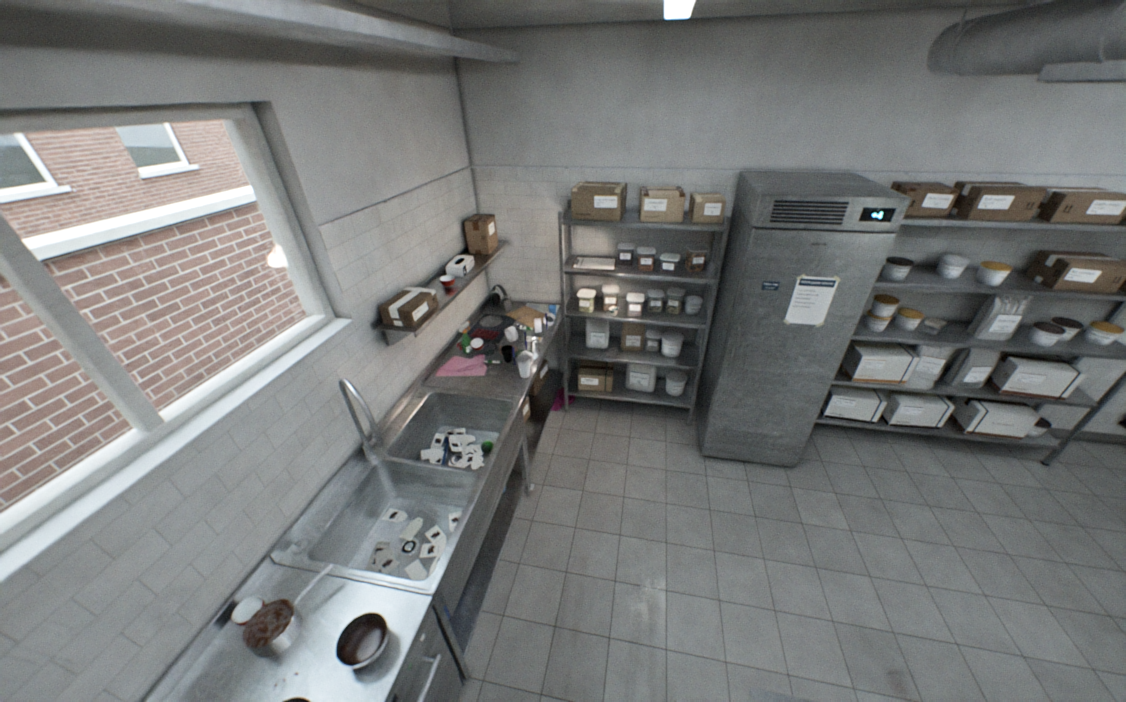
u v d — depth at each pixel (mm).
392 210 2133
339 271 1806
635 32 2385
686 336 3424
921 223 2341
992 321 2645
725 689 1951
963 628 2154
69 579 1013
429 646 1527
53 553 980
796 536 2607
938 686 1949
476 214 2998
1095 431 3204
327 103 1666
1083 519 2679
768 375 2631
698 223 2614
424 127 2363
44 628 977
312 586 1445
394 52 2045
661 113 2583
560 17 2195
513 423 2282
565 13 2081
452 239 2806
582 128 2714
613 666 2035
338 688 1256
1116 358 2546
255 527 1510
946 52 1814
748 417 2848
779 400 2721
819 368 2535
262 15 911
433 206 2526
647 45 2408
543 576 2416
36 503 1022
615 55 2463
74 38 941
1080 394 2835
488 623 2208
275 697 1239
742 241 2383
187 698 1240
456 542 1657
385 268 2120
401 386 2361
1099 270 2337
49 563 975
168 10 841
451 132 2672
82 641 1049
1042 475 2982
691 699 1921
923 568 2424
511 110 2735
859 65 2279
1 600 905
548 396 3523
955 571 2406
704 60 2396
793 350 2500
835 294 2265
